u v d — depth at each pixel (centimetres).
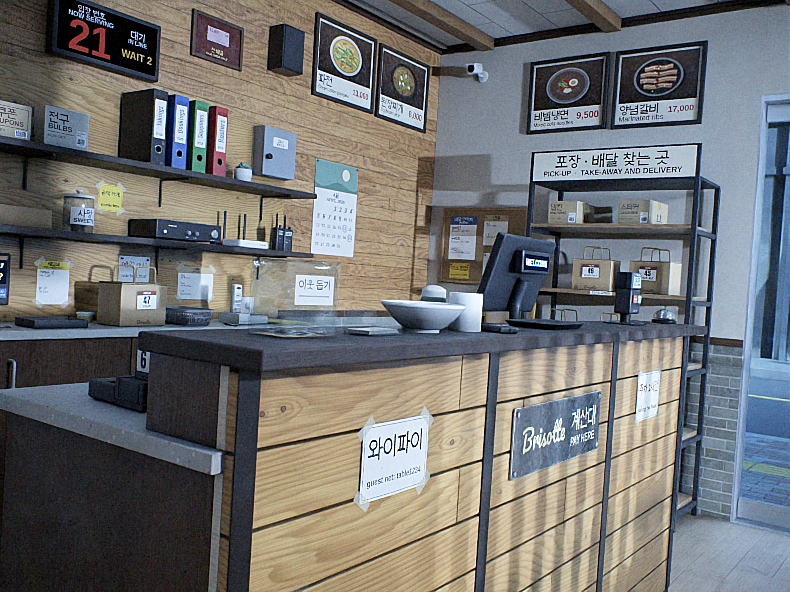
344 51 424.9
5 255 271.1
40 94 287.4
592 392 200.9
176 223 317.0
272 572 109.3
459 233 490.8
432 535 143.5
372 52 444.6
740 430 391.5
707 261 400.1
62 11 288.7
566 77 448.5
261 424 105.7
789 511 381.1
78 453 124.6
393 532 132.9
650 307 417.7
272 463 108.0
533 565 180.0
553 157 406.6
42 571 130.8
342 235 434.8
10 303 283.6
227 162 362.0
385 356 116.9
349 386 120.6
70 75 296.5
